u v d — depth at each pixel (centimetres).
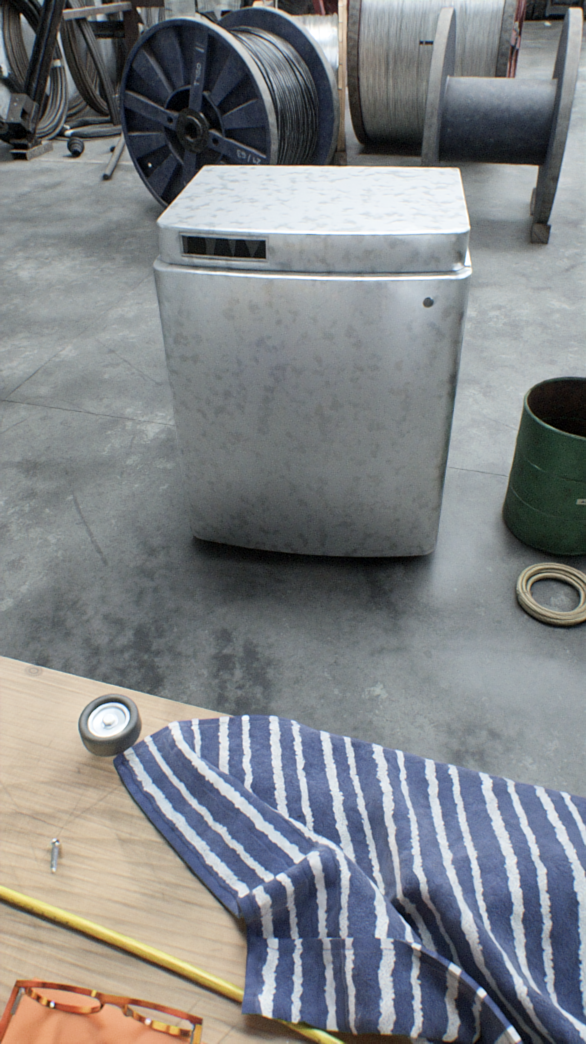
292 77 422.6
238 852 63.7
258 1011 53.3
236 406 188.2
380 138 597.3
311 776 69.4
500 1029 50.0
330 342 172.5
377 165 570.6
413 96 537.3
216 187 190.2
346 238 160.0
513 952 54.8
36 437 275.7
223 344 177.9
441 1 496.2
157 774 70.6
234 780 67.8
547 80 405.4
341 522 206.4
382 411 183.3
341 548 212.5
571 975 54.5
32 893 62.4
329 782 68.9
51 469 259.1
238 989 55.6
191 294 172.0
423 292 163.9
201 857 64.1
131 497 245.2
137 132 452.8
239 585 211.6
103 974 57.3
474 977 54.3
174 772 70.3
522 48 1095.2
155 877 63.3
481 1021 52.6
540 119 400.8
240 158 416.7
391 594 207.2
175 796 68.7
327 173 198.1
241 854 63.5
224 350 178.9
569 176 536.2
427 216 167.3
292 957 57.0
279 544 214.7
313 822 66.1
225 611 203.7
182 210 175.4
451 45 414.7
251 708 178.4
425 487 198.3
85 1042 53.5
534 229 421.3
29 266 417.5
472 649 190.9
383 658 189.4
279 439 191.7
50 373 315.2
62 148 647.4
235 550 223.3
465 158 429.8
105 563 220.2
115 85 783.6
